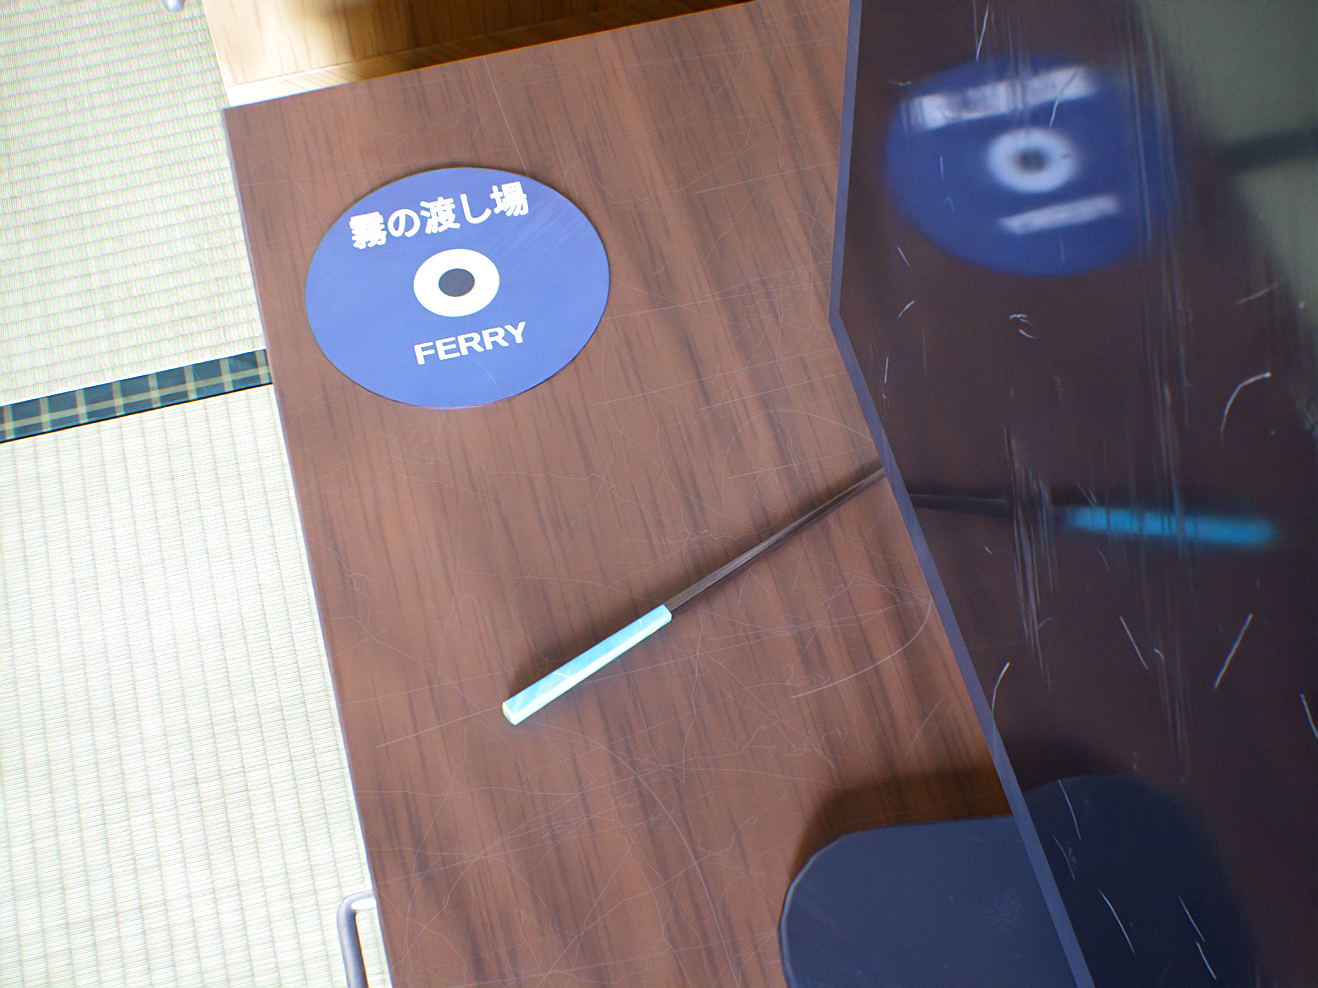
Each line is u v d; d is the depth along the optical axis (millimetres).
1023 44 493
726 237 867
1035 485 562
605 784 739
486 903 716
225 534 1365
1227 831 476
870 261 684
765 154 890
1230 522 434
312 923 1223
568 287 854
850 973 688
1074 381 511
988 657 649
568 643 769
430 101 911
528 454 813
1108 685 538
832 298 754
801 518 790
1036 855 648
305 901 1230
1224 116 392
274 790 1268
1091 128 462
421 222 874
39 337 1454
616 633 763
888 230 653
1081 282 490
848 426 816
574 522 796
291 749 1283
